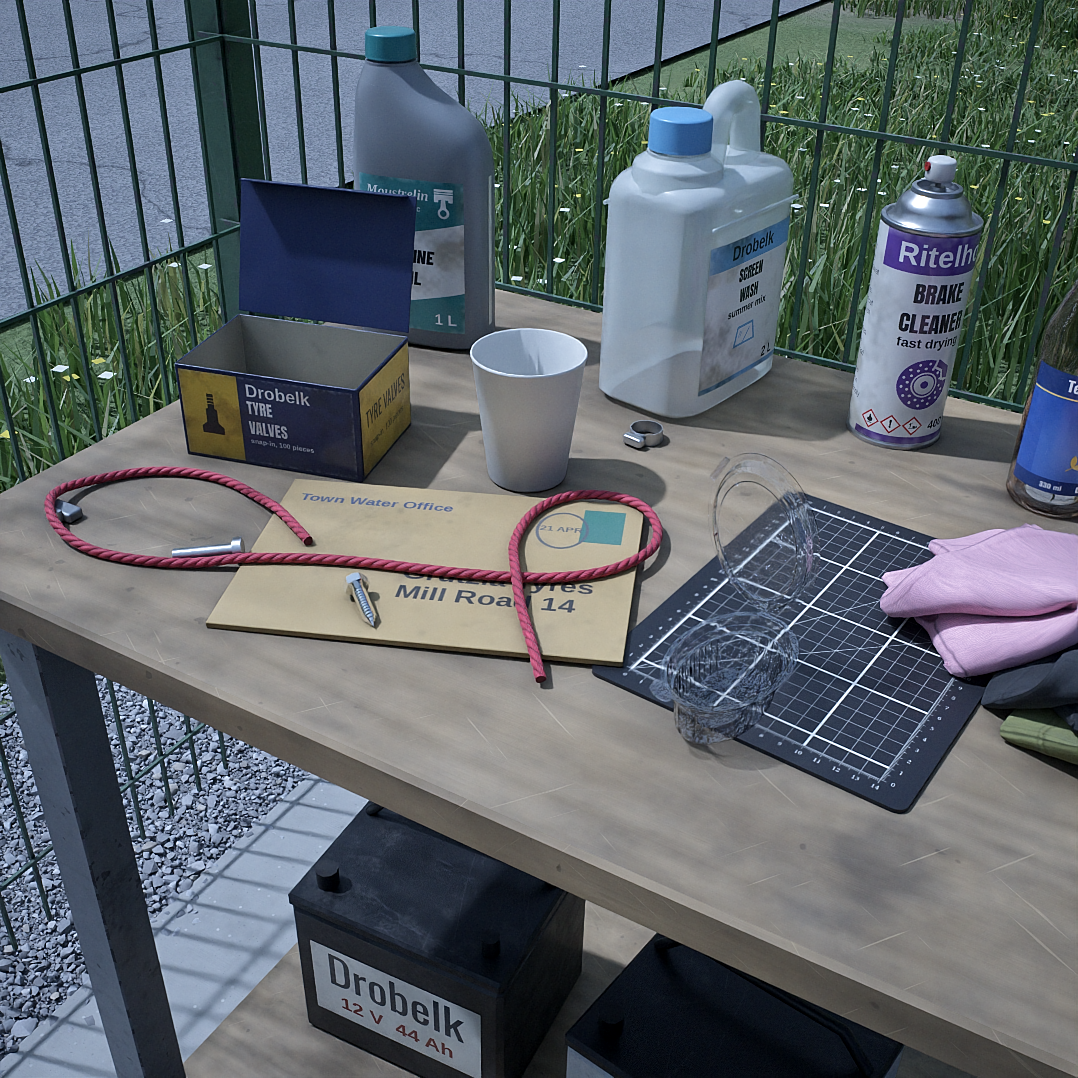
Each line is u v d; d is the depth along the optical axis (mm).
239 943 1461
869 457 865
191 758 1586
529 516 768
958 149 956
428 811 592
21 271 1147
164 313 3120
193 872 1553
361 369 882
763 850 554
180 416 899
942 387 858
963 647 648
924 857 551
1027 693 602
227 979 1418
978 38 6377
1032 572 653
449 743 610
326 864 1073
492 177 952
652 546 742
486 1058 1053
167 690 662
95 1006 1382
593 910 1285
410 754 602
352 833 1129
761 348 939
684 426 900
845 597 717
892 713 630
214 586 719
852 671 659
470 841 586
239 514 787
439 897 1068
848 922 520
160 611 697
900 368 844
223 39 1271
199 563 730
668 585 728
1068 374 751
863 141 4462
